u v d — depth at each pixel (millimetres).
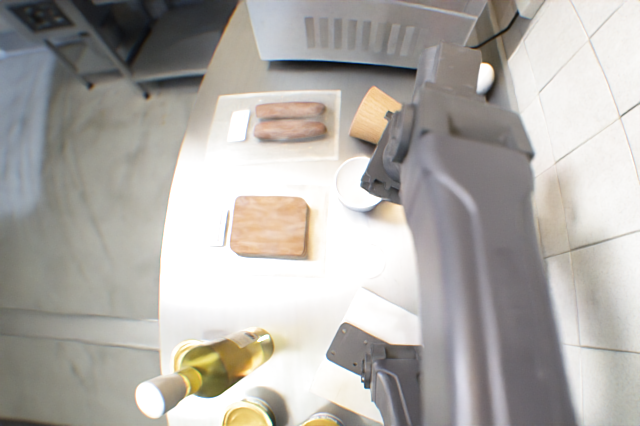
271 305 422
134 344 838
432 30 489
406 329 477
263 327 410
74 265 764
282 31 425
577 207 424
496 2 637
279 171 473
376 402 286
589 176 396
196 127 428
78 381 658
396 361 311
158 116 1070
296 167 485
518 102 575
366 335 444
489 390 81
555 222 477
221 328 384
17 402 462
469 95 213
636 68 295
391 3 417
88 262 804
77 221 803
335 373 422
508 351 88
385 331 465
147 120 1041
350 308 455
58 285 703
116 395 736
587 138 395
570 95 421
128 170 966
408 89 599
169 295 359
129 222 935
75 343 694
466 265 103
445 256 106
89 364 707
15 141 641
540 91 501
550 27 447
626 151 328
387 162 296
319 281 459
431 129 136
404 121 157
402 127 157
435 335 104
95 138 895
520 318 96
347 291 471
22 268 609
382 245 508
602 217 375
